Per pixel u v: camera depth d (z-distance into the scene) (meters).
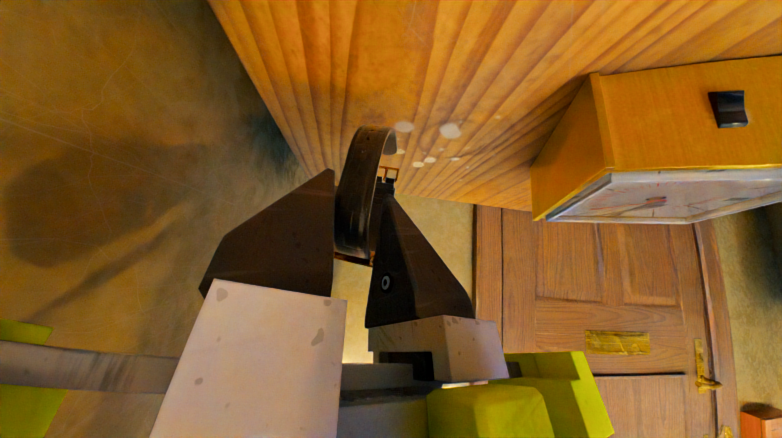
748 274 0.825
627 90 0.089
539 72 0.098
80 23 0.058
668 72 0.084
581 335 0.696
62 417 0.063
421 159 0.197
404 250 0.076
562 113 0.121
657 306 0.752
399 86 0.117
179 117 0.100
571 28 0.078
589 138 0.095
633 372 0.689
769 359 0.756
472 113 0.131
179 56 0.095
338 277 0.657
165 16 0.085
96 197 0.070
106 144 0.071
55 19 0.052
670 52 0.079
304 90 0.127
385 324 0.072
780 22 0.060
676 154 0.077
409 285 0.067
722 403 0.679
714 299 0.759
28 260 0.054
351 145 0.085
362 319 0.640
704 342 0.738
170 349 0.110
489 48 0.091
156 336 0.101
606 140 0.086
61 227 0.061
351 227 0.080
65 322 0.064
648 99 0.085
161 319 0.103
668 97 0.082
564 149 0.121
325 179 0.082
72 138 0.061
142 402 0.095
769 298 0.814
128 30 0.072
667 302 0.762
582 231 0.776
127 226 0.082
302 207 0.064
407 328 0.062
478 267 0.682
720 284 0.774
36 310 0.056
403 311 0.065
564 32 0.080
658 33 0.074
